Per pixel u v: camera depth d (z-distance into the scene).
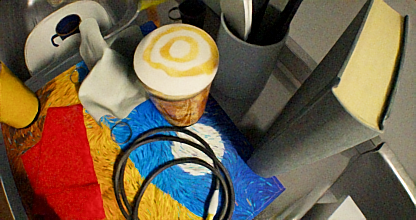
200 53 0.206
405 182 0.251
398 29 0.139
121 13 0.543
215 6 0.365
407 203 0.251
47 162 0.291
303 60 0.331
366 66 0.119
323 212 0.320
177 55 0.202
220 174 0.291
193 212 0.281
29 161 0.291
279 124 0.238
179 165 0.306
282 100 0.352
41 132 0.314
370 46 0.127
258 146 0.293
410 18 0.167
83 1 0.552
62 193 0.271
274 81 0.366
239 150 0.317
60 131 0.312
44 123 0.317
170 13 0.420
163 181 0.296
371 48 0.127
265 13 0.282
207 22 0.412
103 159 0.304
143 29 0.401
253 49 0.238
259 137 0.327
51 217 0.251
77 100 0.339
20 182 0.278
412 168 0.246
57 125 0.316
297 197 0.292
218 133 0.326
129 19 0.416
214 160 0.298
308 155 0.165
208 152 0.303
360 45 0.126
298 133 0.154
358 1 0.213
